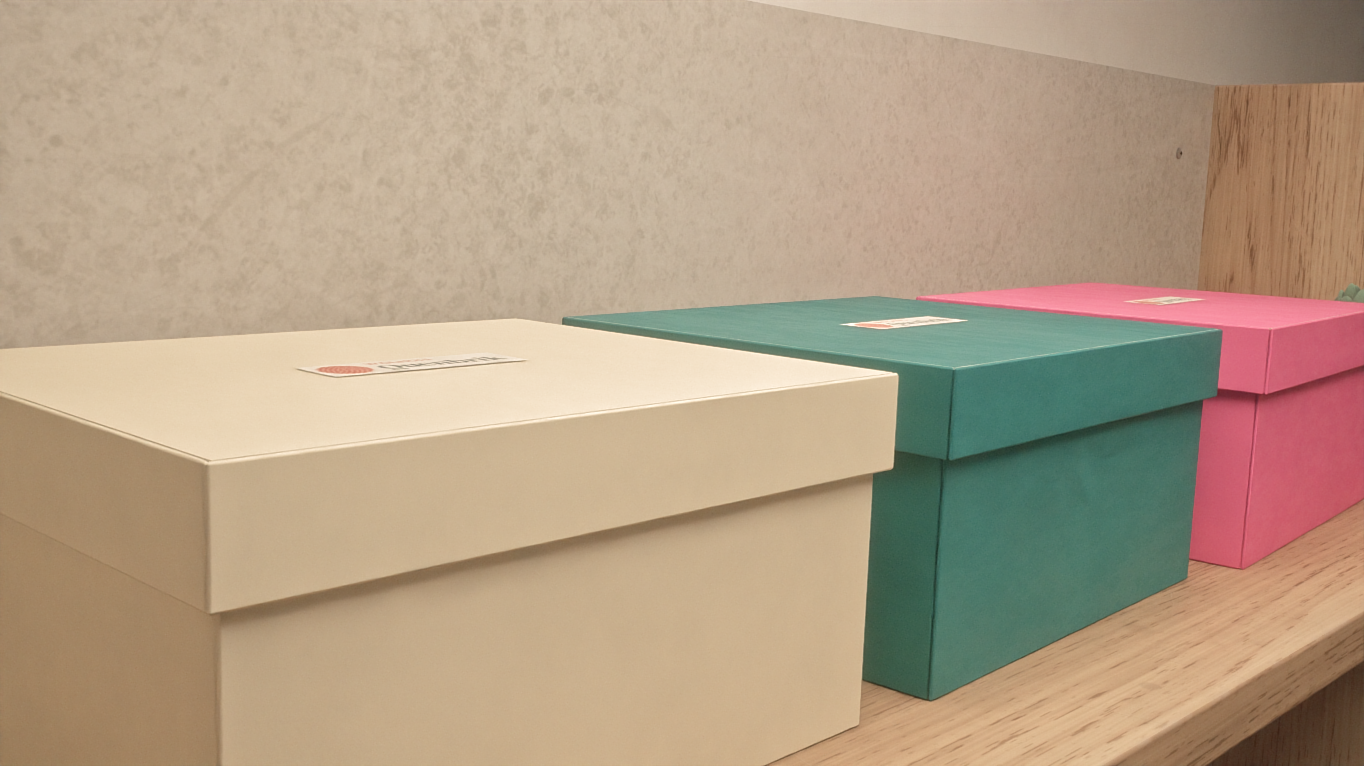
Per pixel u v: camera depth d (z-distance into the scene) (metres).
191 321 0.448
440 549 0.267
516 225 0.541
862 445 0.364
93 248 0.422
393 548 0.259
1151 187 0.933
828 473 0.355
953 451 0.391
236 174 0.453
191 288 0.447
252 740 0.247
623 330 0.472
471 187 0.523
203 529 0.233
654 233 0.596
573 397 0.312
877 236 0.714
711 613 0.334
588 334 0.439
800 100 0.656
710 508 0.329
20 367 0.328
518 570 0.287
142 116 0.428
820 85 0.666
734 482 0.328
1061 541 0.459
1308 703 0.662
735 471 0.328
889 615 0.413
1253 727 0.444
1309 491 0.626
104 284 0.426
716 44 0.610
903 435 0.401
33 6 0.401
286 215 0.468
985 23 0.777
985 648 0.427
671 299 0.609
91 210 0.420
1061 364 0.435
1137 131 0.909
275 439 0.252
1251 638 0.476
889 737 0.379
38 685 0.297
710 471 0.322
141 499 0.248
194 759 0.249
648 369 0.363
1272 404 0.568
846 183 0.690
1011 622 0.438
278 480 0.240
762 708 0.353
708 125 0.612
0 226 0.402
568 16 0.547
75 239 0.418
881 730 0.384
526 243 0.545
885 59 0.701
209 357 0.356
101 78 0.418
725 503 0.327
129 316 0.433
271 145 0.461
